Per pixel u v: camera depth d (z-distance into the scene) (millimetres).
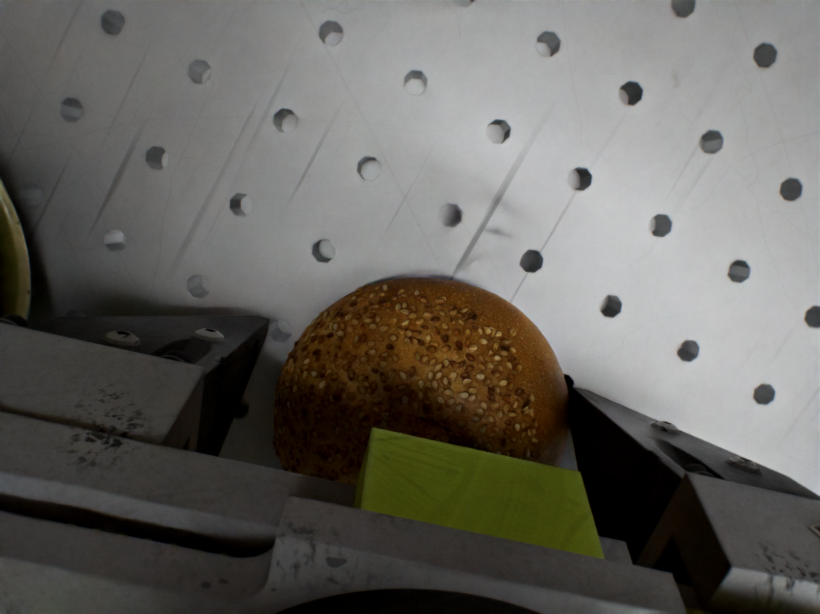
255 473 88
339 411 152
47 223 181
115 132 177
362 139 177
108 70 175
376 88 175
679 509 112
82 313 194
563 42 173
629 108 176
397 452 83
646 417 160
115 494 80
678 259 181
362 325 157
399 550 69
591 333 184
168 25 173
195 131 177
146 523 81
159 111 176
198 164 178
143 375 102
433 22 173
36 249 182
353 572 69
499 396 153
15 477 79
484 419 152
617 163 178
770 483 125
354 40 173
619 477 138
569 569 72
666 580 74
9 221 167
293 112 176
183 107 176
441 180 179
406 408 150
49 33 174
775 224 180
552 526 78
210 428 129
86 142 178
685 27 173
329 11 172
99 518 81
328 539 68
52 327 115
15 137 177
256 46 174
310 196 179
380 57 174
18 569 71
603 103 175
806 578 97
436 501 77
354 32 173
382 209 180
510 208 180
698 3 172
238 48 174
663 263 182
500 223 180
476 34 173
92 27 173
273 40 174
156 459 86
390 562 68
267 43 174
